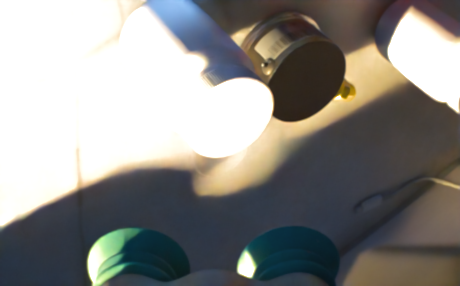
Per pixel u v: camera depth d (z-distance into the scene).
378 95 0.502
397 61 0.435
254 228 0.531
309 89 0.399
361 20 0.439
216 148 0.310
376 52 0.468
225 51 0.304
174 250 0.186
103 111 0.379
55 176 0.392
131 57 0.335
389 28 0.433
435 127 0.576
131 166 0.419
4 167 0.368
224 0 0.372
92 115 0.377
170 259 0.185
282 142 0.479
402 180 0.605
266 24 0.392
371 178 0.574
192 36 0.309
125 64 0.366
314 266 0.175
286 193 0.523
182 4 0.337
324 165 0.524
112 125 0.389
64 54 0.341
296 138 0.484
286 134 0.476
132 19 0.339
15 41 0.321
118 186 0.424
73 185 0.404
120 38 0.353
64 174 0.394
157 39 0.317
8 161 0.366
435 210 0.618
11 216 0.394
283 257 0.180
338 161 0.531
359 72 0.473
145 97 0.389
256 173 0.487
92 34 0.343
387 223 0.631
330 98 0.414
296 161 0.502
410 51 0.417
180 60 0.299
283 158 0.492
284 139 0.478
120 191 0.428
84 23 0.336
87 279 0.468
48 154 0.378
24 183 0.383
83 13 0.332
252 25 0.394
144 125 0.402
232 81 0.287
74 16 0.330
